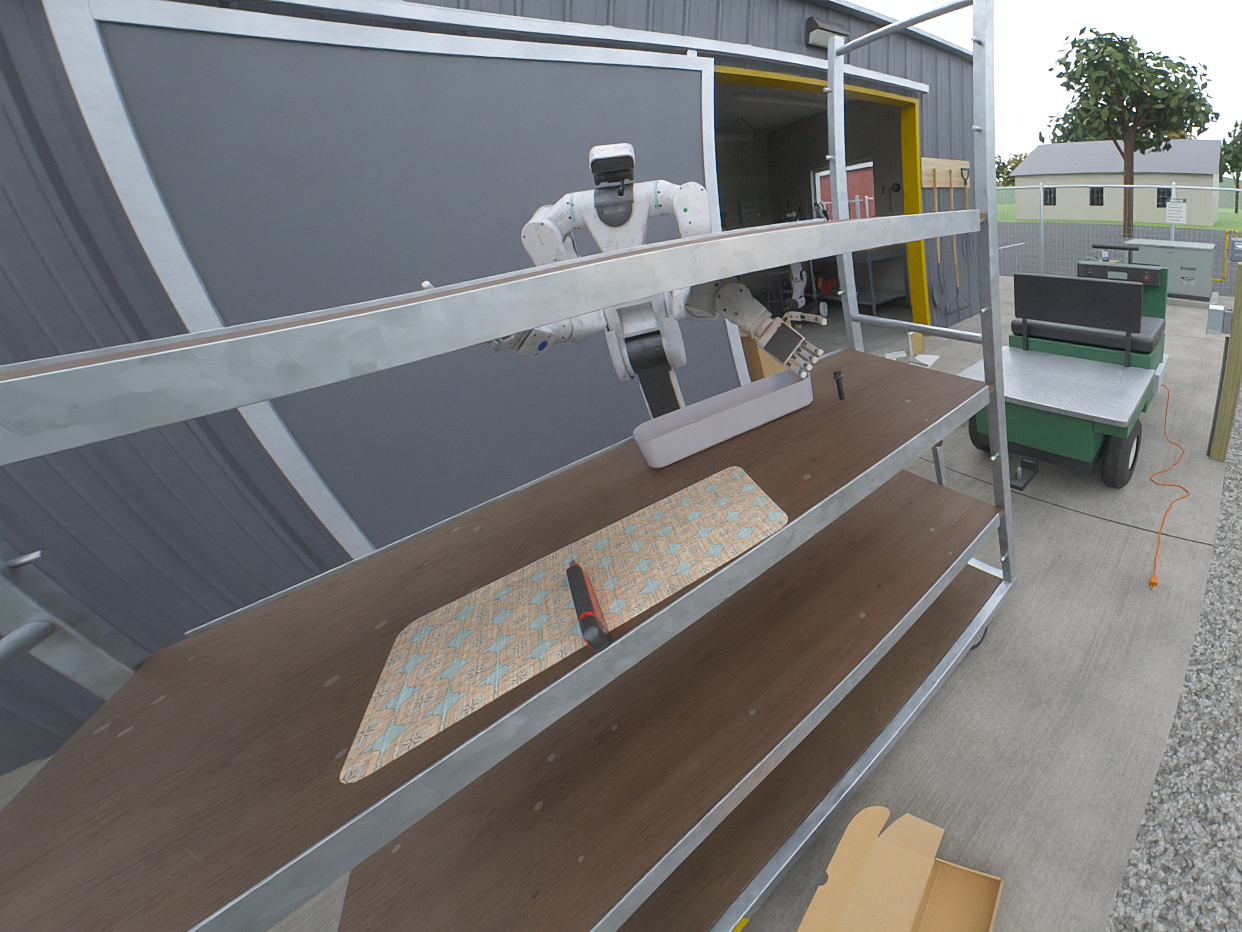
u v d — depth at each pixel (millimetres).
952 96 4033
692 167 1862
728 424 672
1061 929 366
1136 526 1679
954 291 4594
